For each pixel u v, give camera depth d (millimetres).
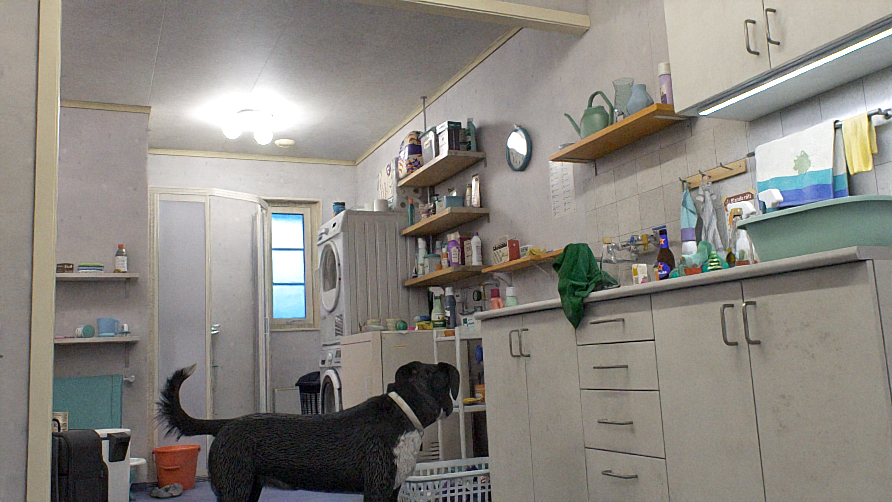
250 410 6047
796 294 1764
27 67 2539
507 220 4216
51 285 2457
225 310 6090
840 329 1658
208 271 5249
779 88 2314
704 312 2032
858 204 1675
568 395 2615
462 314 3962
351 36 4187
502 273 4260
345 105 5290
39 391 2396
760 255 1889
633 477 2267
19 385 2387
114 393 4671
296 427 2586
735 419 1928
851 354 1633
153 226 5147
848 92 2289
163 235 5172
